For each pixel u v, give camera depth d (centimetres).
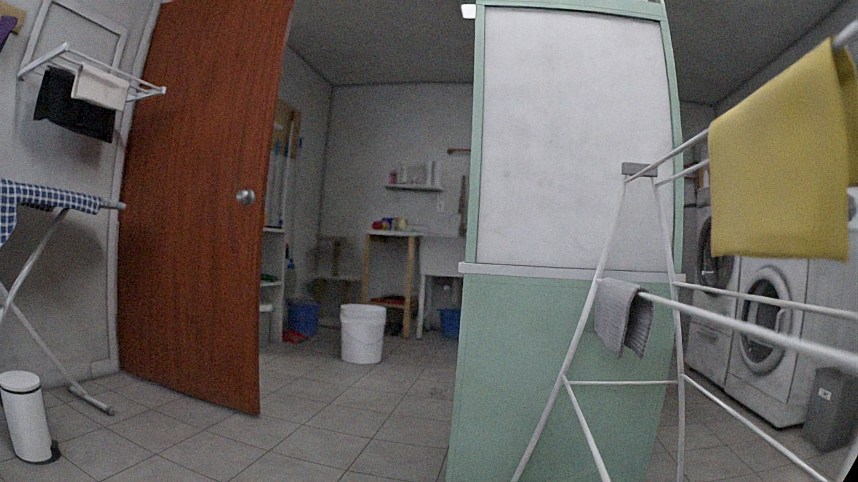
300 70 382.4
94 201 129.9
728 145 39.8
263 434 154.4
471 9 272.8
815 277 133.5
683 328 338.5
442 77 422.3
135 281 185.4
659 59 98.8
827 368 121.8
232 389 171.8
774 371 149.1
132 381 177.6
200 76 183.5
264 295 318.3
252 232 172.7
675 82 96.8
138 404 153.4
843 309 127.7
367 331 281.3
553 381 99.4
